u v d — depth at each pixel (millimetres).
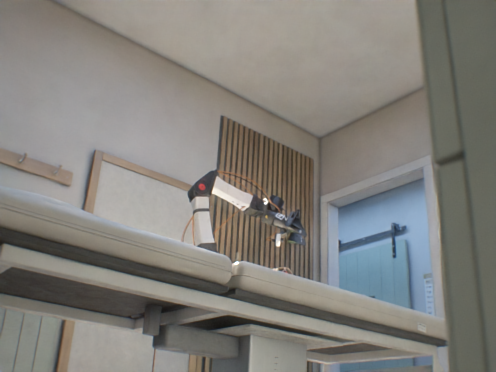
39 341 2736
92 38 3469
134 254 1275
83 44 3411
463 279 278
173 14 3427
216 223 3719
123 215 3227
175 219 3471
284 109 4387
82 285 1474
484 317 261
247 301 1540
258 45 3671
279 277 1559
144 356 3068
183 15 3432
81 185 3142
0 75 2988
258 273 1509
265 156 4228
